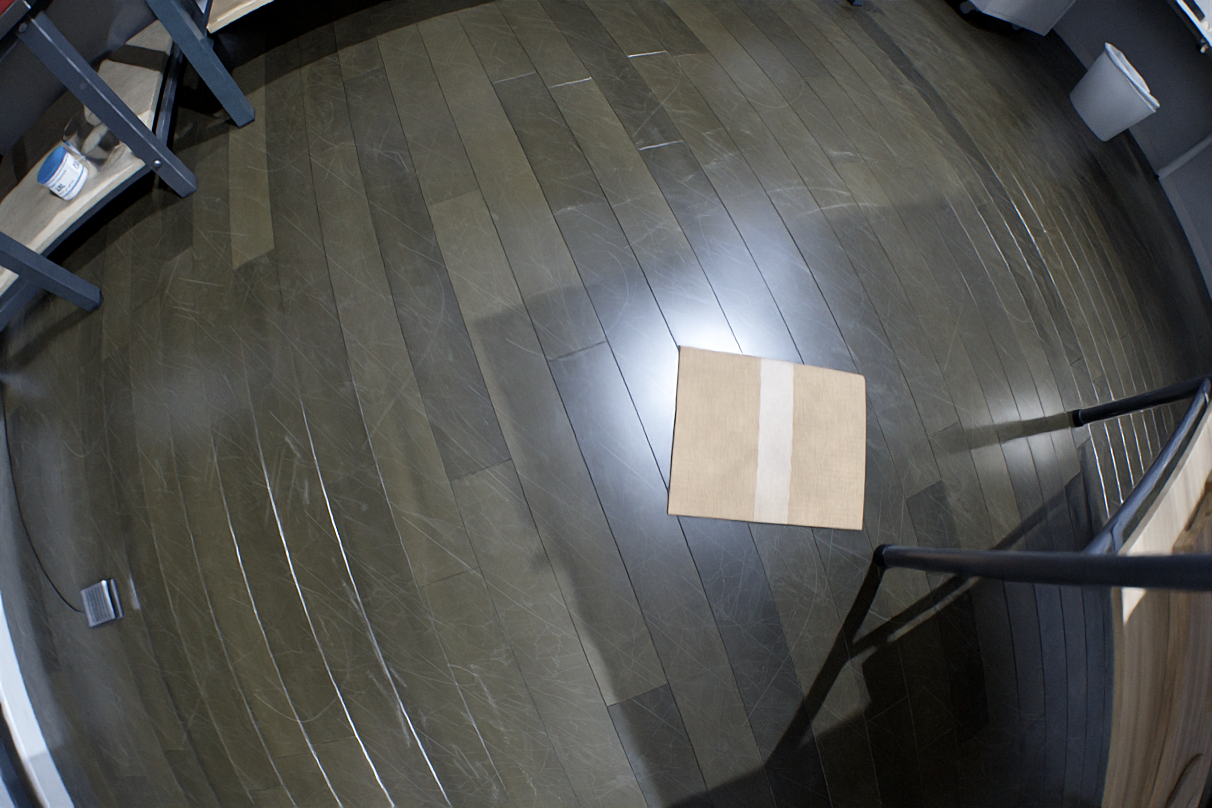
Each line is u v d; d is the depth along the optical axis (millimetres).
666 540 599
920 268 661
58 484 589
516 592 588
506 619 584
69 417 605
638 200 662
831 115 702
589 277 643
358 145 673
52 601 559
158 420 608
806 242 659
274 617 576
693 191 666
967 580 595
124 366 619
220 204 659
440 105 685
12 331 628
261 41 724
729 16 736
